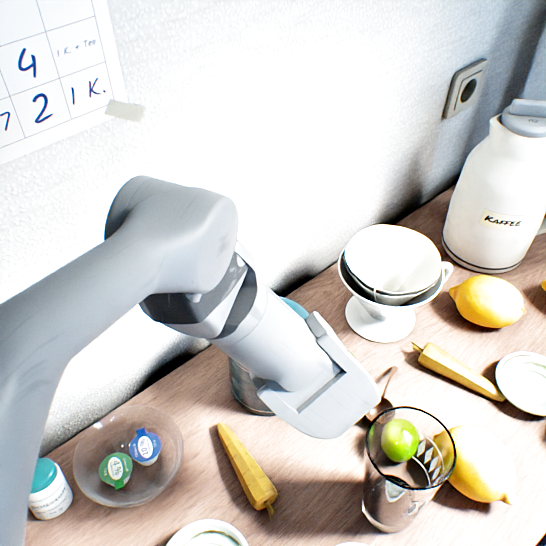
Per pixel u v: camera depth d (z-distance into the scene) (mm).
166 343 823
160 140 612
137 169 613
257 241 832
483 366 853
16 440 241
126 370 796
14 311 265
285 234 871
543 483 740
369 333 880
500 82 1064
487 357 864
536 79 1161
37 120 508
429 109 948
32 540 680
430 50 855
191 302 419
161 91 578
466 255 962
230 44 603
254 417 788
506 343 882
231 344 480
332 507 712
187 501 712
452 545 687
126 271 323
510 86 1101
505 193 860
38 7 458
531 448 771
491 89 1056
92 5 484
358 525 699
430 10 801
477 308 860
